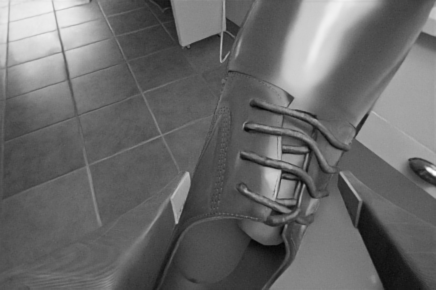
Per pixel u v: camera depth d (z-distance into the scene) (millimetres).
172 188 113
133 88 1719
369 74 131
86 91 1719
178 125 1490
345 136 129
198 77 1763
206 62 1869
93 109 1605
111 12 2442
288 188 109
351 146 491
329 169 110
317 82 125
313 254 373
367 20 124
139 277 78
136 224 88
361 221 97
